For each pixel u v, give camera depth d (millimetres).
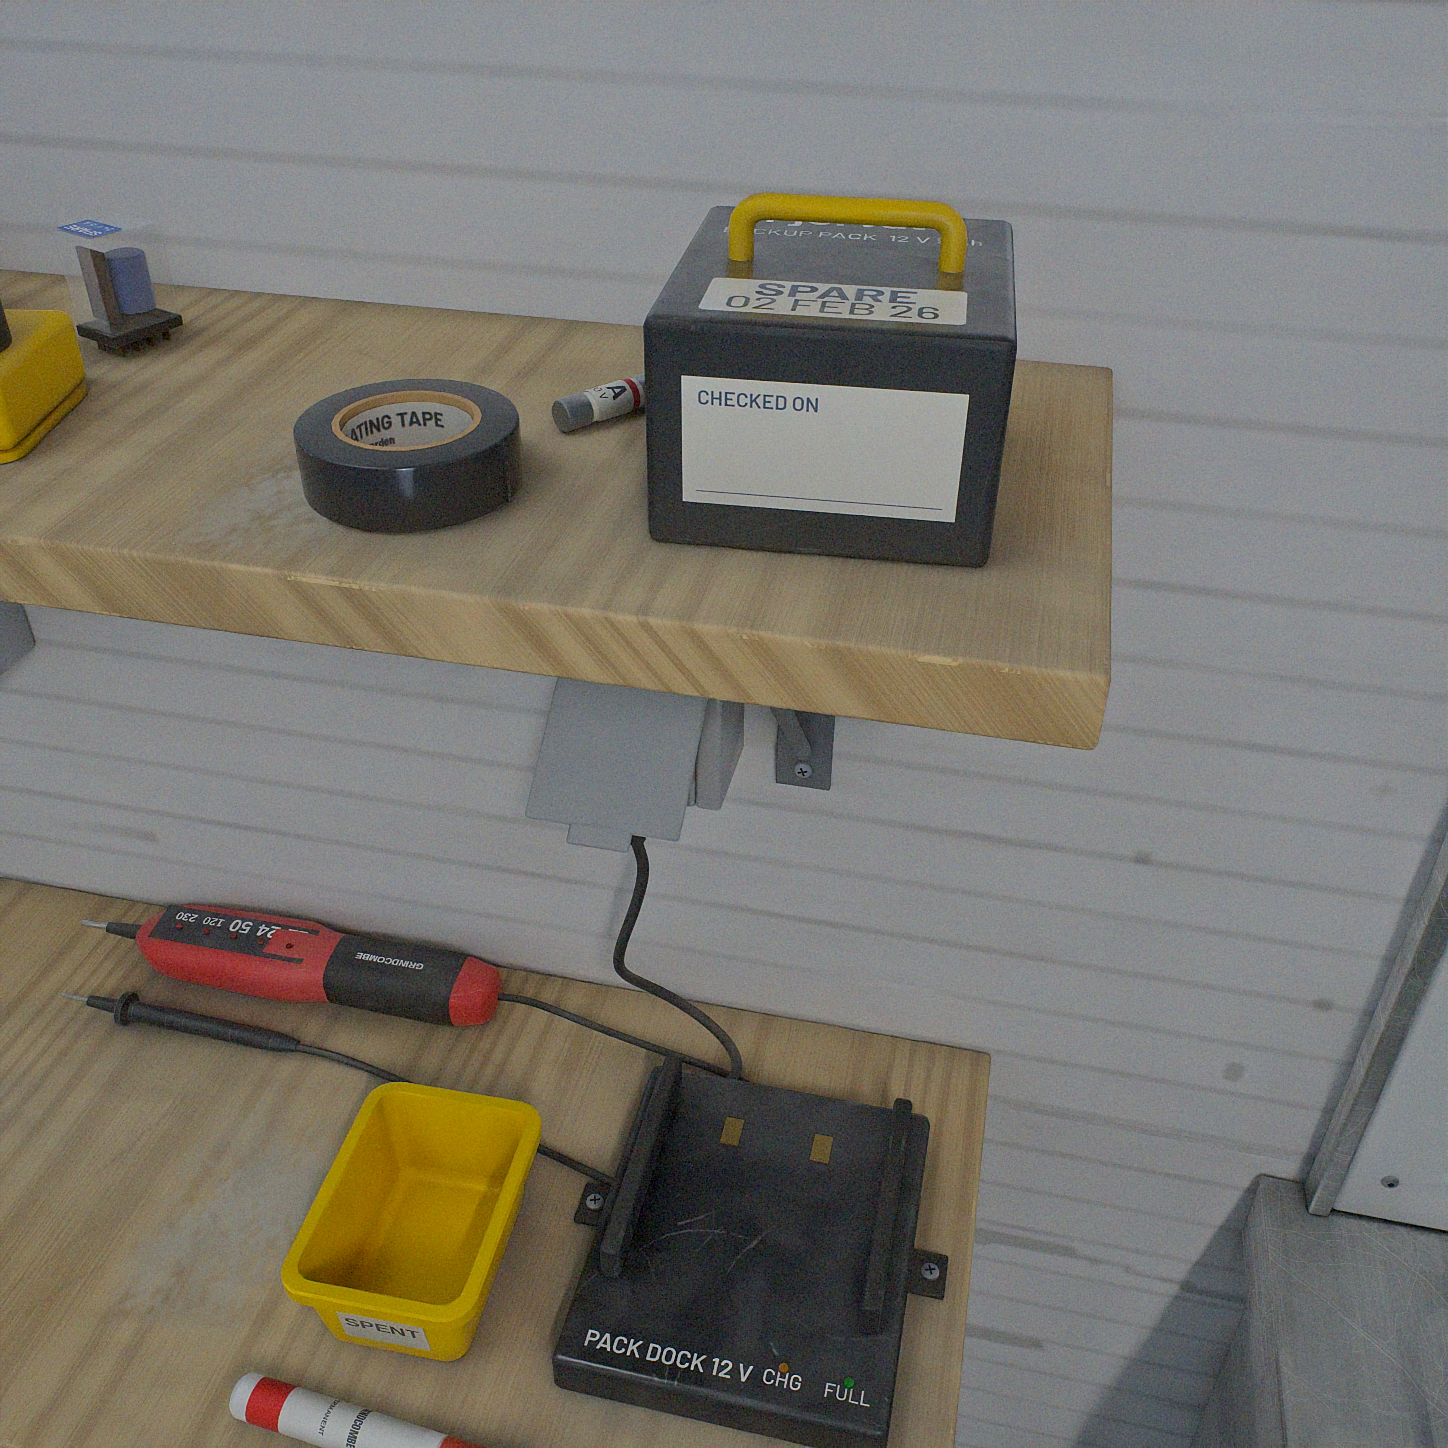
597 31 455
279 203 514
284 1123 643
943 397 333
